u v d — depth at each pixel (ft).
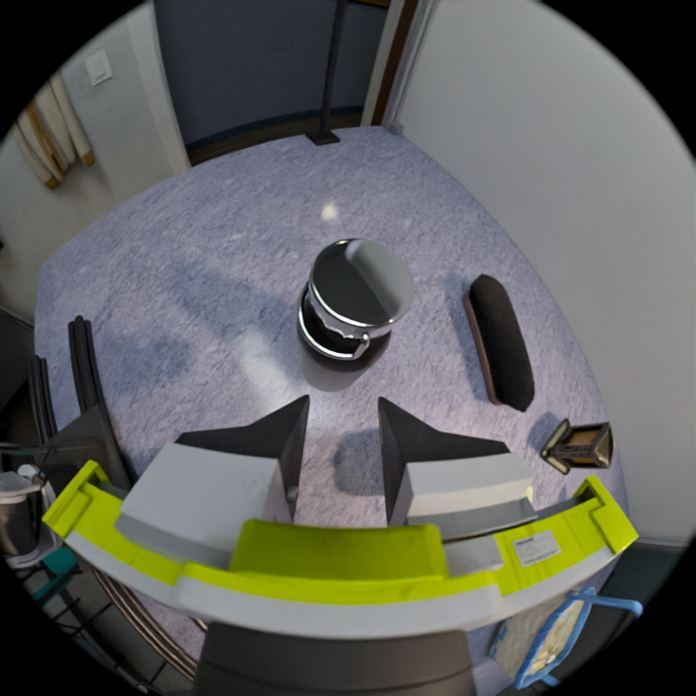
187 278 1.007
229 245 1.087
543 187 1.010
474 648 0.606
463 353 1.093
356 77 5.278
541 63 0.462
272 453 0.224
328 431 0.913
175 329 0.933
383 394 0.984
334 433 0.914
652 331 0.714
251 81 4.088
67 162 1.039
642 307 0.743
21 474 0.302
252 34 2.684
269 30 2.745
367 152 1.476
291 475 0.259
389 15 1.471
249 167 1.280
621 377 0.997
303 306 0.529
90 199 1.758
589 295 1.068
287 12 2.348
